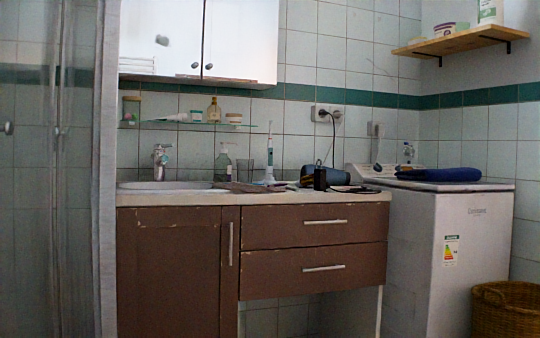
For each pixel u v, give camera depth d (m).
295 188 1.580
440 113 2.120
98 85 0.868
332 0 2.044
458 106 2.013
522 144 1.696
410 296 1.623
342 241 1.580
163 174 1.712
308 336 2.071
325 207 1.547
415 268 1.604
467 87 1.972
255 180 1.937
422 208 1.581
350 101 2.102
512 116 1.740
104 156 0.863
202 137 1.840
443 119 2.102
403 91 2.219
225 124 1.756
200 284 1.397
